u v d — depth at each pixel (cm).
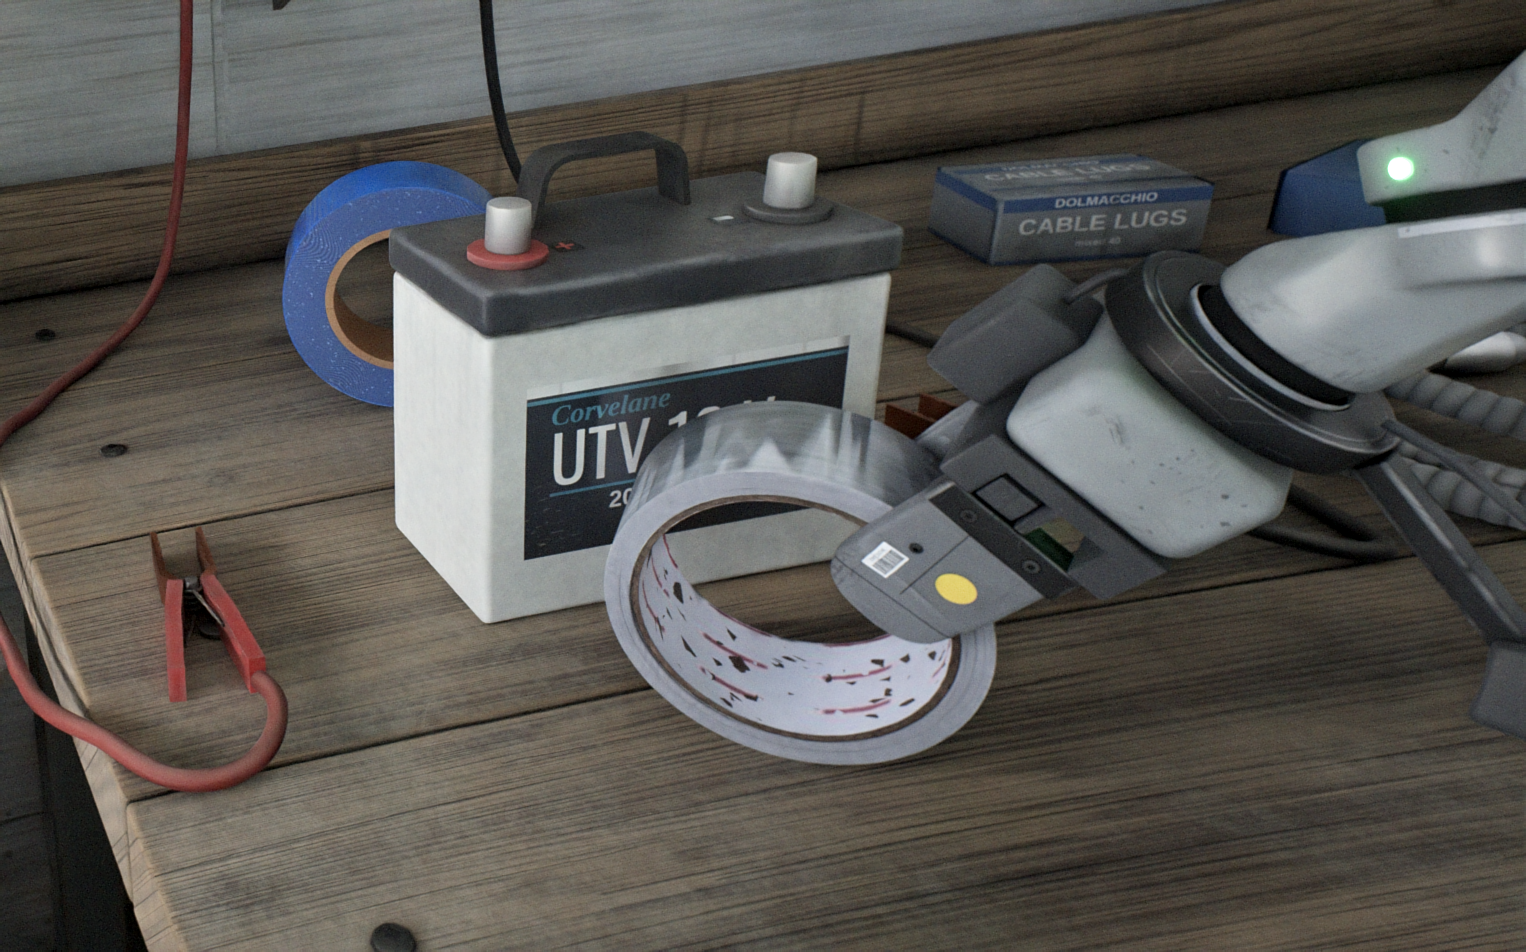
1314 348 42.5
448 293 60.4
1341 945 47.7
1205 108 120.9
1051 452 44.8
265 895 50.1
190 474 77.0
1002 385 47.9
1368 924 48.4
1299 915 48.6
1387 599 62.8
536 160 63.8
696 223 62.8
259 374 87.8
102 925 115.8
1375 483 43.7
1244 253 94.9
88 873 113.8
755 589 64.7
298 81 108.1
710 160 112.0
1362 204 93.8
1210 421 43.4
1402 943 47.8
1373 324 41.7
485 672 60.3
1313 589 63.5
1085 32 115.9
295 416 82.3
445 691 59.3
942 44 120.6
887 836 51.6
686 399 61.4
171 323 96.3
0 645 66.8
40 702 60.4
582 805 53.2
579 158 62.9
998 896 49.2
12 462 79.7
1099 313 47.8
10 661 65.0
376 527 71.0
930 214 101.2
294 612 64.9
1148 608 62.6
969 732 56.1
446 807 53.4
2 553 115.4
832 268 60.7
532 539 61.9
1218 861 50.5
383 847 51.8
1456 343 41.7
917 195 108.6
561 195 109.9
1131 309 44.8
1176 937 47.8
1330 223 95.2
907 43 119.8
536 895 49.6
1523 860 50.7
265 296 99.5
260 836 52.6
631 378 60.3
